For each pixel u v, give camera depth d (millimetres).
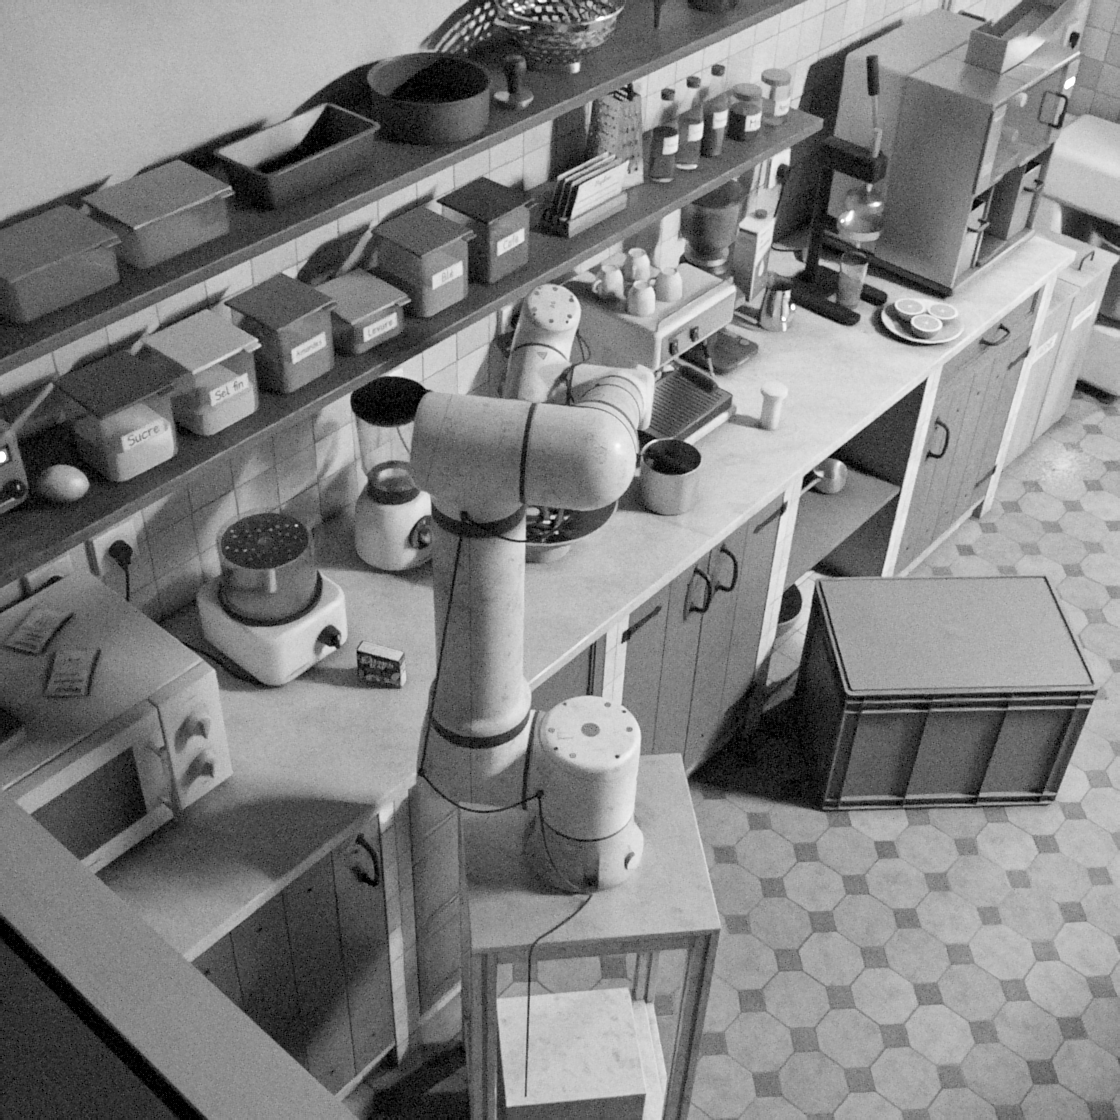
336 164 2345
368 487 2879
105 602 2461
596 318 3115
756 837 3607
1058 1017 3262
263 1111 984
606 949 2374
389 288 2613
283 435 2844
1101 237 4761
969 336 3674
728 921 3422
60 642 2387
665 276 3093
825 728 3652
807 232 4039
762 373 3517
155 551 2721
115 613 2442
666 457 3087
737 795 3704
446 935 3029
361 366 2565
